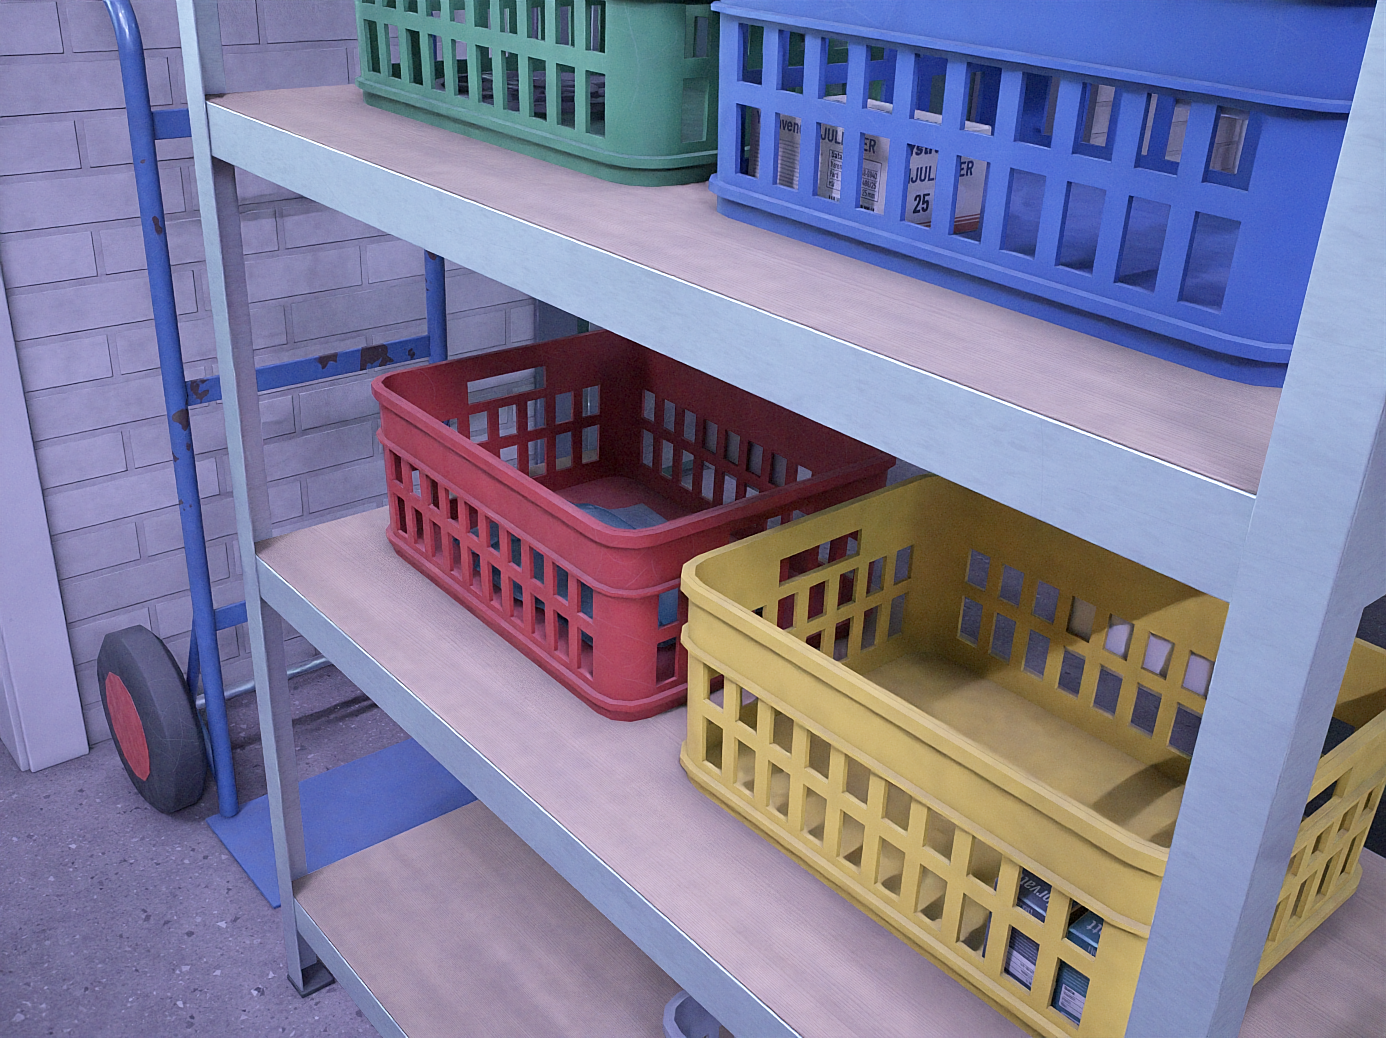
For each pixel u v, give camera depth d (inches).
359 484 81.55
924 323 25.60
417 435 47.49
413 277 78.86
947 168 26.93
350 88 47.22
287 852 57.14
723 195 32.12
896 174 28.01
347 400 78.96
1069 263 29.24
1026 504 22.27
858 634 44.05
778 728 42.03
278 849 57.84
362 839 69.99
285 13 68.66
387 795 73.28
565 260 30.64
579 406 56.19
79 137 64.50
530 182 35.05
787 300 26.57
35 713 72.96
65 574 71.77
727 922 34.55
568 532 41.08
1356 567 18.76
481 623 47.35
